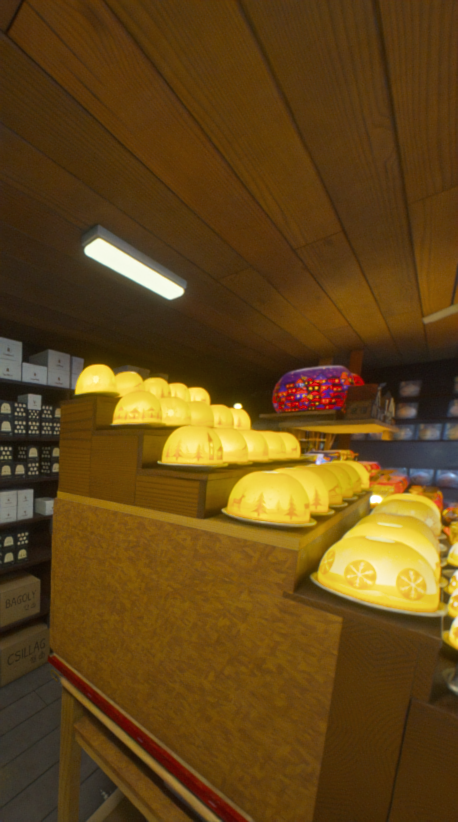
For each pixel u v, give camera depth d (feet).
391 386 8.646
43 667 7.122
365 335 6.229
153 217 3.028
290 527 1.490
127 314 5.295
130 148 2.323
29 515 6.458
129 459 2.019
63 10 1.586
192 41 1.704
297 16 1.602
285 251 3.546
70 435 2.452
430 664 1.072
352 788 1.250
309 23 1.628
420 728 1.098
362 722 1.216
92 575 2.342
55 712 5.931
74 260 3.746
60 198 2.801
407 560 1.173
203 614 1.688
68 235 3.297
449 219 3.029
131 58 1.781
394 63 1.796
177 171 2.516
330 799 1.307
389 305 4.892
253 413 11.326
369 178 2.570
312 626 1.319
